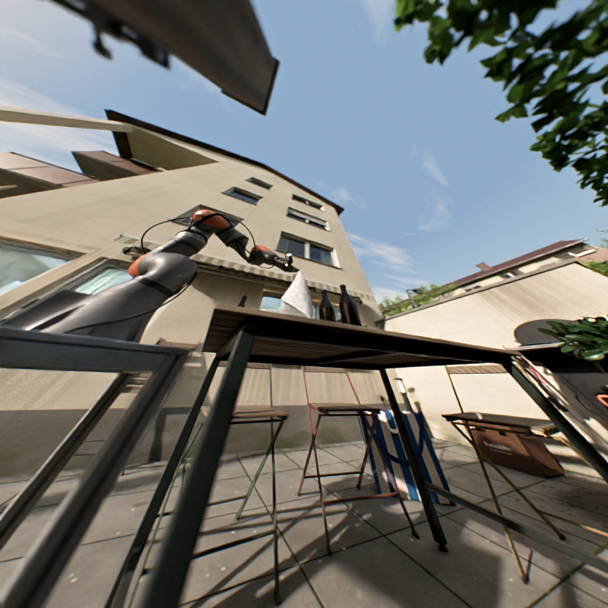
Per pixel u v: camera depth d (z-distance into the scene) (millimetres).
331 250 5459
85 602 442
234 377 271
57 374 1319
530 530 493
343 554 585
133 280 504
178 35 120
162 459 1212
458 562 569
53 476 376
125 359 303
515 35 252
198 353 1790
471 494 931
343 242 6168
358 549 604
